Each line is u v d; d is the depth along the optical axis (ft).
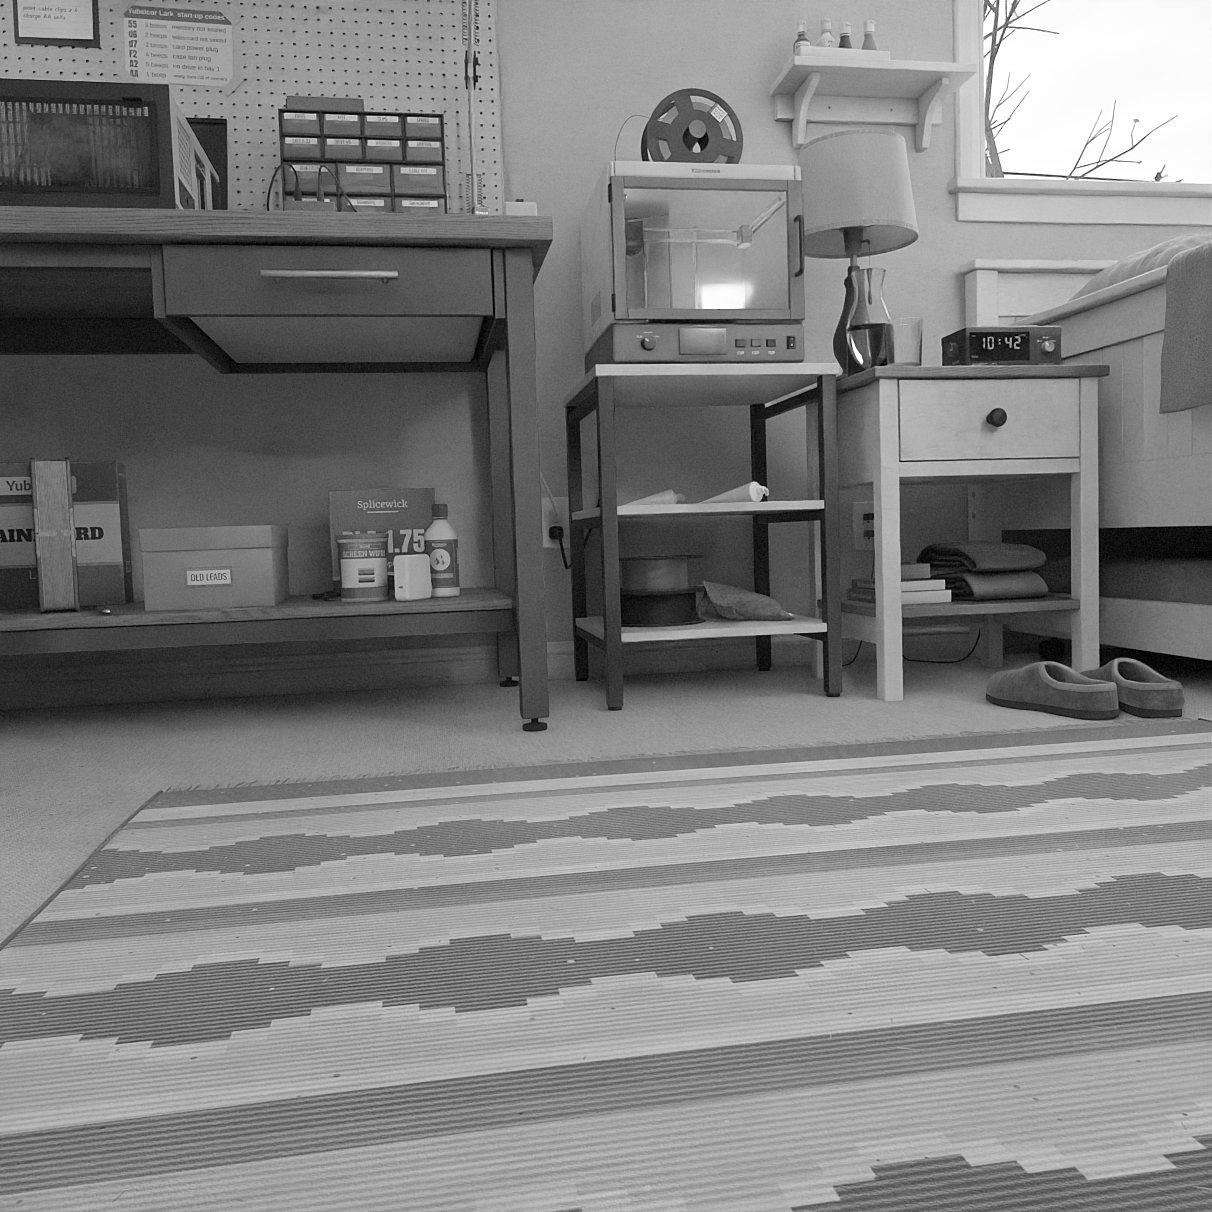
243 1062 2.141
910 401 6.339
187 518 7.482
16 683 7.318
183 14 7.223
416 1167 1.760
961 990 2.366
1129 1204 1.606
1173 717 5.596
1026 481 7.288
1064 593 7.635
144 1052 2.198
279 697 7.462
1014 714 5.839
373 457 7.676
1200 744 4.827
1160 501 6.277
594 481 7.959
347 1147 1.825
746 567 8.196
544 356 7.845
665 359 6.518
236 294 5.382
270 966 2.629
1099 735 5.108
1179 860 3.209
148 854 3.645
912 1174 1.698
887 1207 1.617
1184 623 6.353
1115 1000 2.292
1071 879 3.071
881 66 7.604
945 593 6.760
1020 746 4.919
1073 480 6.635
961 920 2.783
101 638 5.747
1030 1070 2.010
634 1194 1.668
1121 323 6.553
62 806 4.445
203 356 6.487
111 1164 1.800
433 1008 2.360
